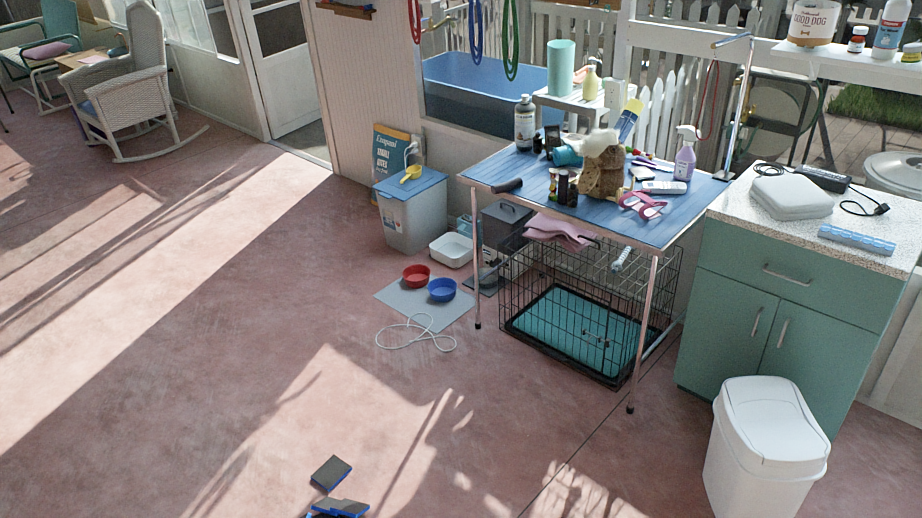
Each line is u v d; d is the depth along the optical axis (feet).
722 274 6.499
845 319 5.775
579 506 6.716
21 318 10.245
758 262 6.141
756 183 6.269
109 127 14.381
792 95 11.452
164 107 15.160
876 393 7.393
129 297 10.536
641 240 6.295
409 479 7.153
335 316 9.732
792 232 5.772
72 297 10.651
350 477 7.230
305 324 9.618
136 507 7.071
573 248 7.930
